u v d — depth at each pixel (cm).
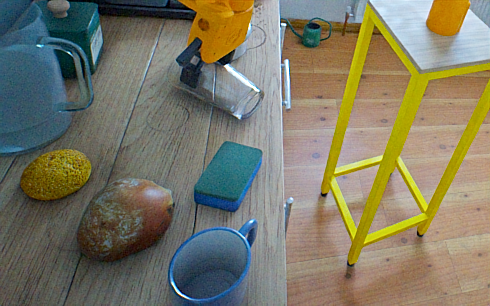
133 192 52.7
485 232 168.0
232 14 61.0
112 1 84.7
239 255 50.4
